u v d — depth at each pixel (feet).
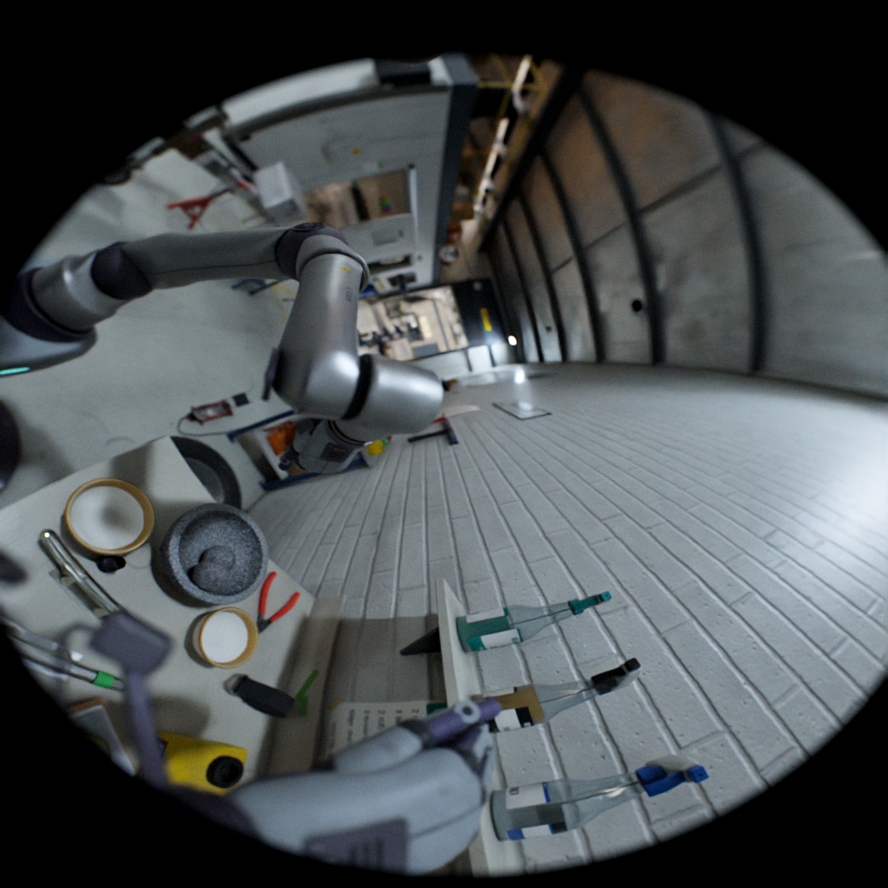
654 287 8.844
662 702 0.701
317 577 2.259
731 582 1.167
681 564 1.483
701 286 6.461
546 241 14.394
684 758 0.320
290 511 3.908
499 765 0.613
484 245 23.660
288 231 0.585
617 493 2.539
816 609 0.666
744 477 2.060
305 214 3.779
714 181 2.857
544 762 0.589
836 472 1.444
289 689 1.059
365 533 2.890
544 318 21.526
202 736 0.423
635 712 0.707
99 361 1.637
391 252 16.445
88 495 0.499
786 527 1.297
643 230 7.110
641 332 11.340
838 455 1.621
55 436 1.126
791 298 3.546
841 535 0.924
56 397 1.113
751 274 4.168
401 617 1.686
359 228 11.376
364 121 3.166
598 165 5.906
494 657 1.257
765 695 0.464
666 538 1.766
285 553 2.749
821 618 0.602
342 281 0.564
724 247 4.507
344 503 3.778
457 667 0.892
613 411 5.228
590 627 1.292
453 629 1.129
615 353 14.425
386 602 1.853
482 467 3.948
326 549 2.707
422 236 14.678
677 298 7.943
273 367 0.409
